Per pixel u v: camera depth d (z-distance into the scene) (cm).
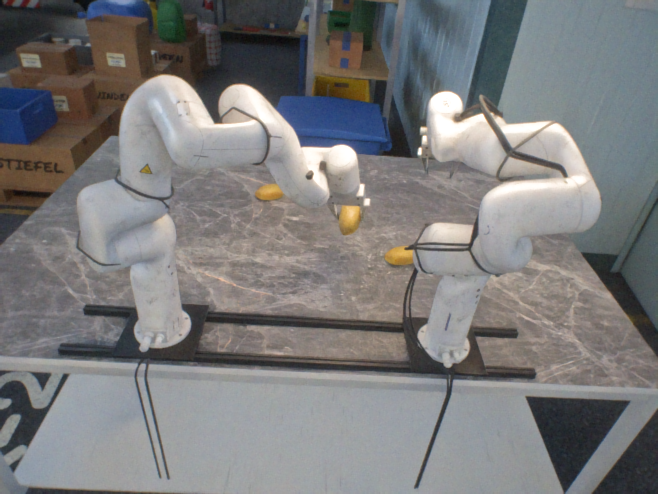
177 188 170.9
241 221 156.5
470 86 248.5
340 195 111.6
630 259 296.2
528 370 111.0
